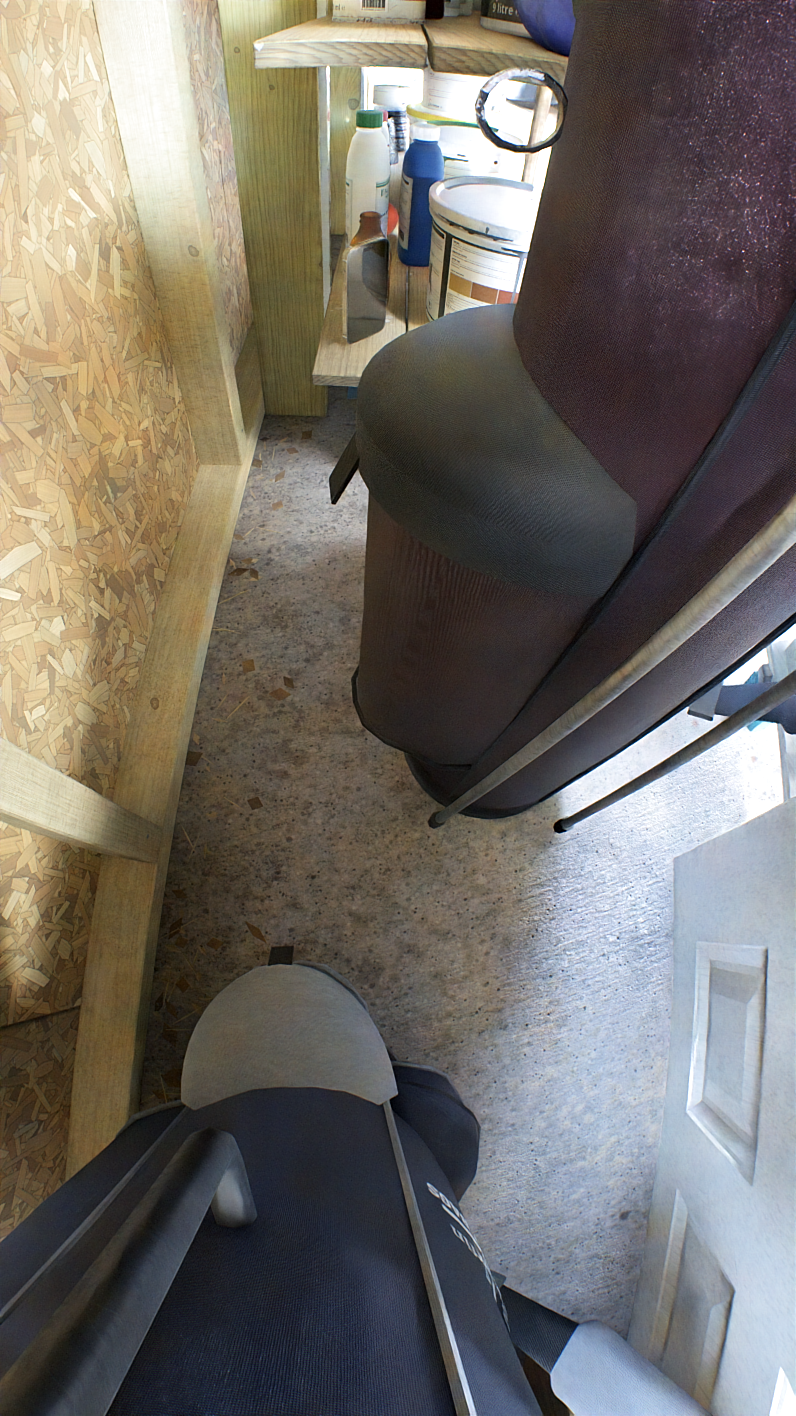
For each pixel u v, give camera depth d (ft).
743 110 0.270
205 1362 0.239
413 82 9.783
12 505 1.386
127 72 1.195
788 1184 0.688
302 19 1.362
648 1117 1.687
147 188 1.612
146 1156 0.842
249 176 2.031
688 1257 1.012
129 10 1.001
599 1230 1.451
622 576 0.782
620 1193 1.528
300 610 2.798
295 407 3.373
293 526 3.030
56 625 1.710
